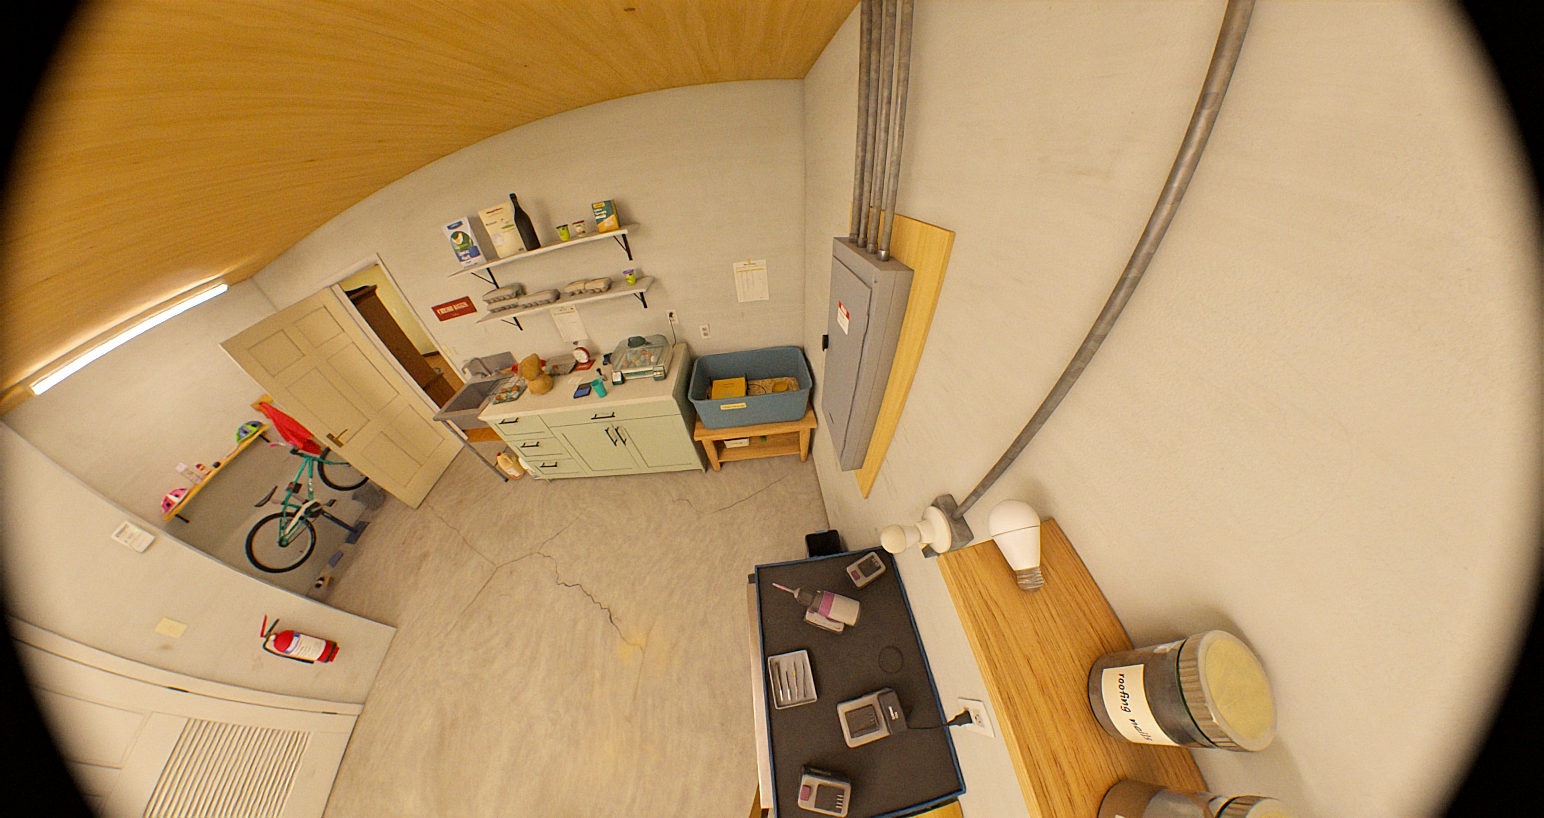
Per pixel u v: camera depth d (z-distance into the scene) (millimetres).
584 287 1560
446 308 1550
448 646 1136
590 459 1975
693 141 1239
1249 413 100
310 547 1085
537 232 1399
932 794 366
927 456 619
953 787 367
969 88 301
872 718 490
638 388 1664
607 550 1746
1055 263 263
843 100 736
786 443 2255
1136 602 174
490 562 1606
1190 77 81
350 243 1081
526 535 1795
